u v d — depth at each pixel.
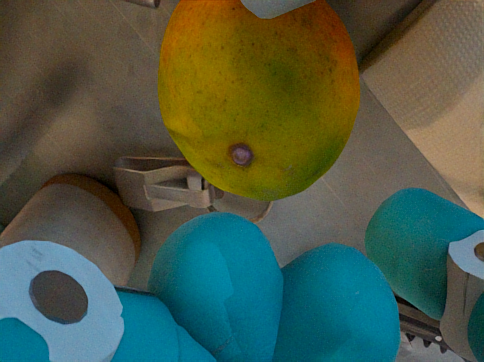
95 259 0.278
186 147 0.203
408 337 0.297
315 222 0.285
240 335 0.075
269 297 0.077
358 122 0.248
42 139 0.303
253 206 0.290
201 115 0.187
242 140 0.190
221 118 0.186
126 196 0.295
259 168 0.195
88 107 0.283
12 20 0.266
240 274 0.075
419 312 0.293
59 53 0.270
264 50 0.179
